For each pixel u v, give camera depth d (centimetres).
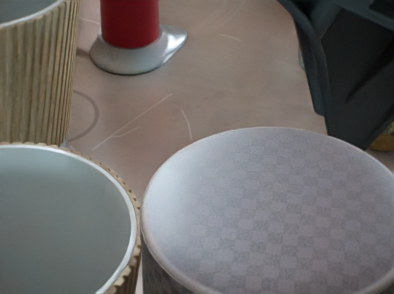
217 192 28.1
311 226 26.9
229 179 28.5
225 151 29.7
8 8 53.5
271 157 29.4
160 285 26.7
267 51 63.1
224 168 29.0
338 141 30.3
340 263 25.8
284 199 27.8
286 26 65.7
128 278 31.6
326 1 37.0
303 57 44.6
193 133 55.9
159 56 61.4
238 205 27.6
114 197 35.4
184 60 62.2
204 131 56.1
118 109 57.8
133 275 32.2
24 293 40.7
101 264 37.9
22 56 45.7
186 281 25.6
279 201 27.7
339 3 36.3
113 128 56.3
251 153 29.6
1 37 44.2
